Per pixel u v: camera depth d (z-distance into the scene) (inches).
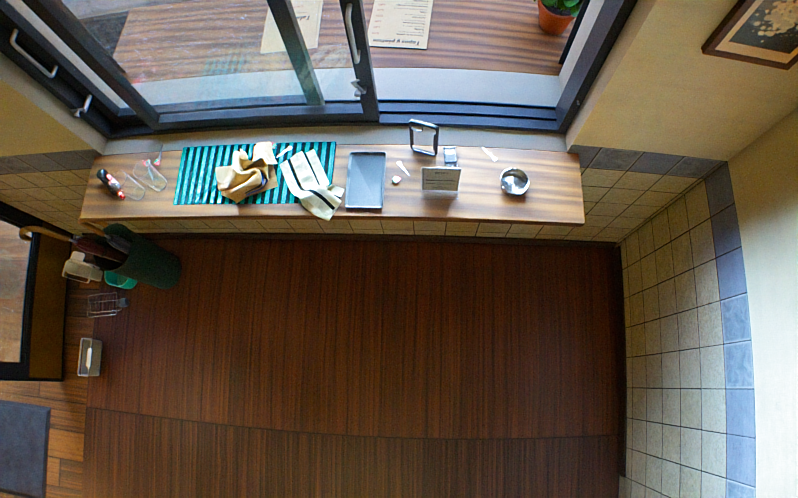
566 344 88.88
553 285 91.39
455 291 90.83
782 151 42.46
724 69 35.91
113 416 83.71
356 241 92.71
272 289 90.33
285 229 87.53
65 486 79.89
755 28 29.57
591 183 63.39
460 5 59.68
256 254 91.84
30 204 70.76
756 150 46.93
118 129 54.42
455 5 59.67
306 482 82.30
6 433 81.41
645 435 74.07
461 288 90.98
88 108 48.69
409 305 90.10
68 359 85.98
